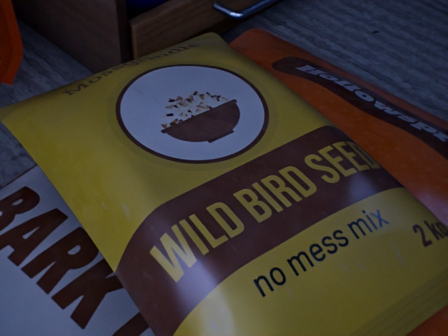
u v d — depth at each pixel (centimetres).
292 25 83.9
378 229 34.6
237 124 39.1
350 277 32.9
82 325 38.1
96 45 70.9
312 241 33.1
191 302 31.5
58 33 76.5
